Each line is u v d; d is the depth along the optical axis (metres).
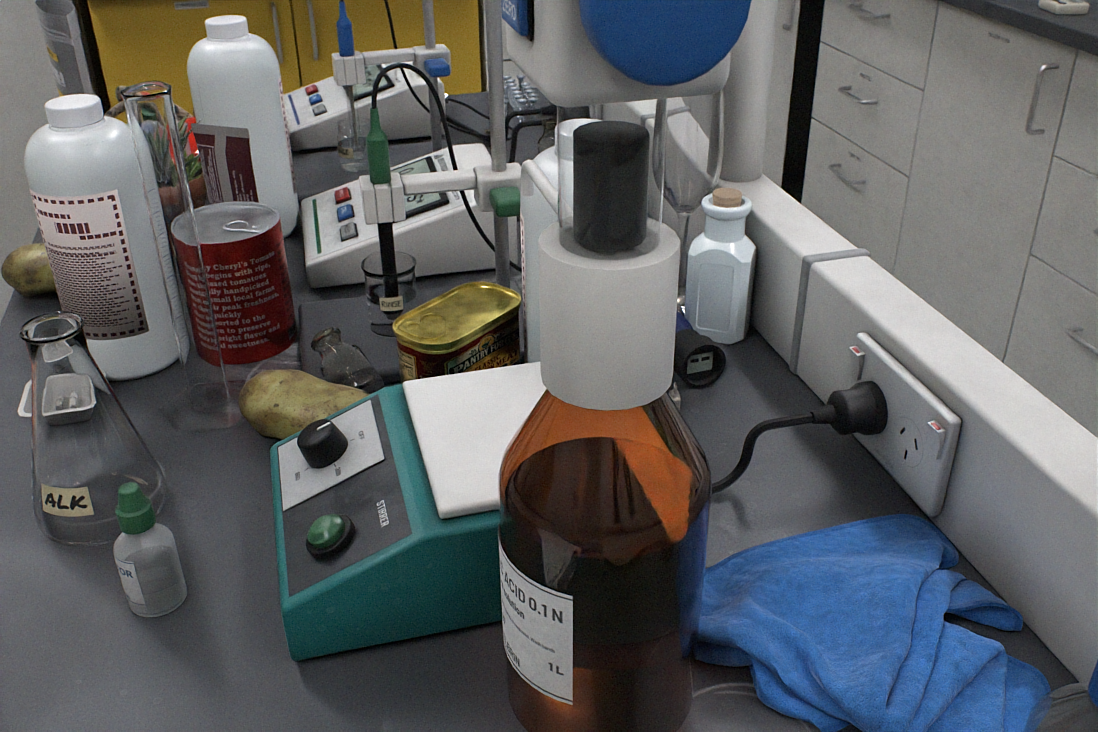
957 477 0.641
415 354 0.734
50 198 0.759
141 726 0.544
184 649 0.591
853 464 0.736
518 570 0.476
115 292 0.800
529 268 0.723
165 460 0.750
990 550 0.618
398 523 0.570
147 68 2.421
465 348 0.739
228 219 0.858
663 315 0.422
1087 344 1.932
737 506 0.697
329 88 1.398
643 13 0.320
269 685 0.568
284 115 1.043
